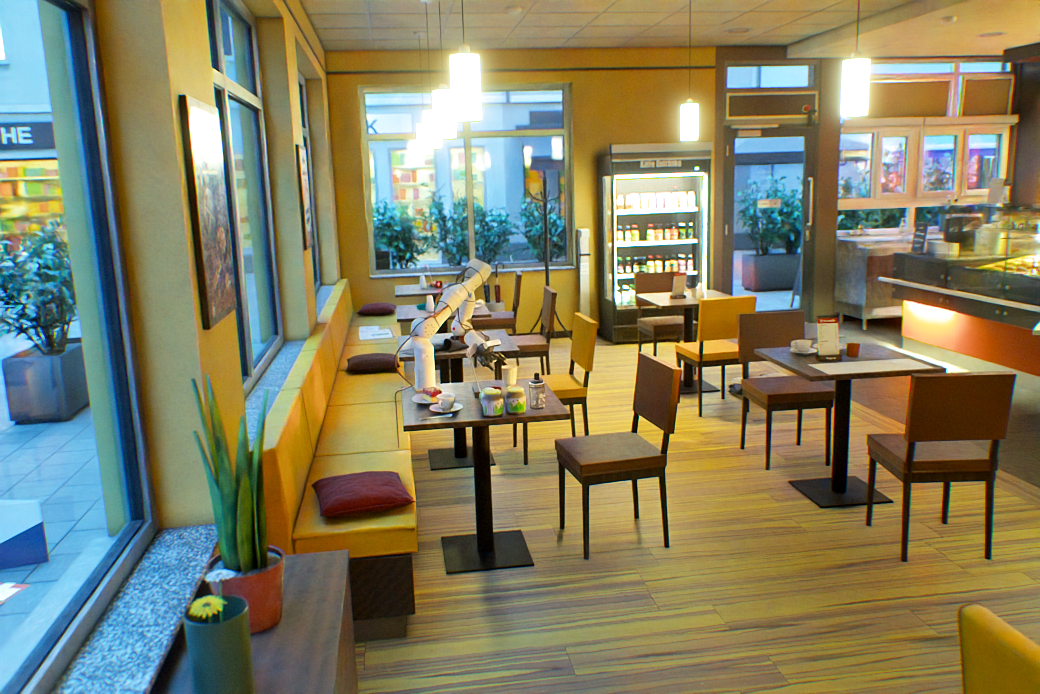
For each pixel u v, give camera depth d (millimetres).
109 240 2230
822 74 9251
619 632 3281
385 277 8931
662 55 8958
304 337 5382
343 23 7060
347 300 8042
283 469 3193
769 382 5188
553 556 3959
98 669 1736
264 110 5099
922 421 3635
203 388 2406
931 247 7776
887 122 9405
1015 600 3422
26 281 6555
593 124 8983
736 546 4001
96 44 2167
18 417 6510
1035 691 1509
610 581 3696
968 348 7249
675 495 4661
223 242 2709
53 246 6886
